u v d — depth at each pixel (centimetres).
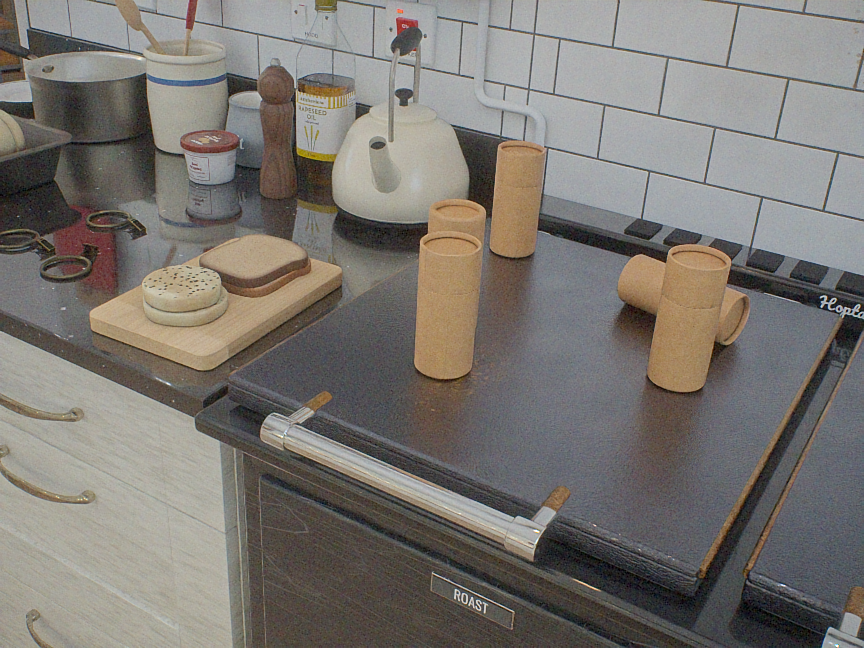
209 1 162.6
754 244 128.6
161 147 158.9
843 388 97.3
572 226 130.2
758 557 74.4
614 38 128.3
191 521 108.8
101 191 142.7
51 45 186.4
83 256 122.9
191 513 108.2
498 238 120.6
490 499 81.3
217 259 113.9
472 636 87.3
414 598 89.6
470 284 90.5
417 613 90.2
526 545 74.0
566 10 130.2
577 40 131.1
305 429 85.0
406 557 88.0
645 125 130.4
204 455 102.7
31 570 134.5
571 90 134.2
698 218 131.4
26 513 130.6
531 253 121.9
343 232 133.9
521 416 89.9
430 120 132.3
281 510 95.2
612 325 106.7
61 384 112.4
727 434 89.0
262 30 159.0
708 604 74.6
